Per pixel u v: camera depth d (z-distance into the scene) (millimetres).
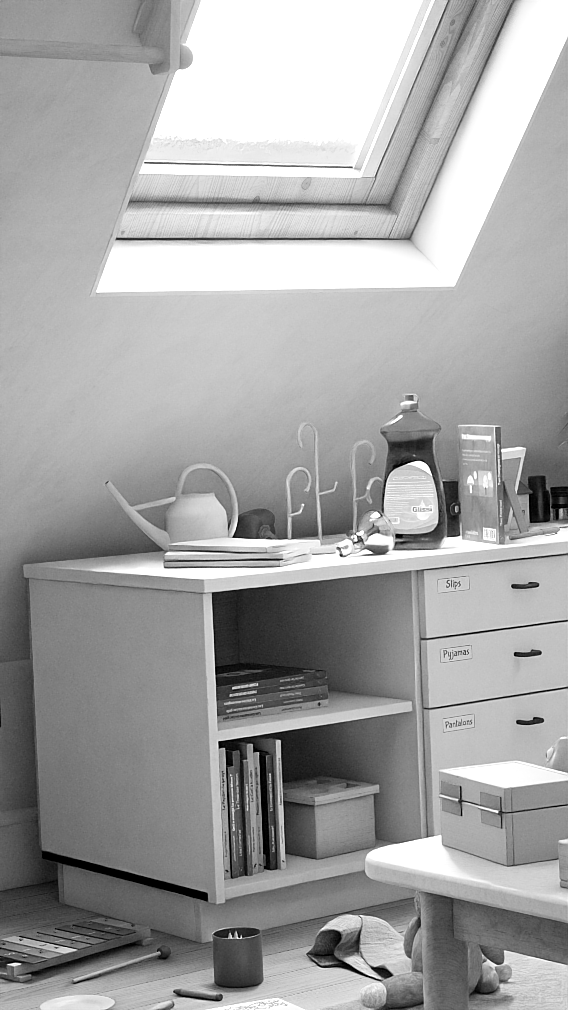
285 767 4420
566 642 4291
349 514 4694
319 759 4336
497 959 3503
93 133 3714
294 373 4333
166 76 3717
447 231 4412
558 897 1985
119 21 3598
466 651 4147
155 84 3716
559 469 4972
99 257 3892
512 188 4318
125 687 4005
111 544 4375
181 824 3900
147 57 3565
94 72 3636
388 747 4176
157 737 3939
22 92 3589
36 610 4217
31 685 4470
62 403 4068
